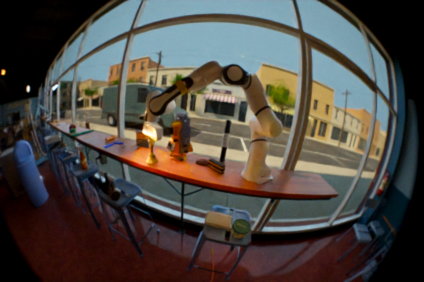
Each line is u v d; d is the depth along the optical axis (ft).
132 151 2.859
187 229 4.270
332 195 1.590
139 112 17.487
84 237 2.203
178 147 2.580
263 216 3.440
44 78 6.871
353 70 1.464
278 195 1.883
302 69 2.139
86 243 2.030
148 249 2.991
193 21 2.490
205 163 2.700
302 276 1.515
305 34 1.747
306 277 1.382
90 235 2.450
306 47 1.958
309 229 3.196
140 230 3.700
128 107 17.748
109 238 2.789
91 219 3.158
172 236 3.809
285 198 2.018
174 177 2.235
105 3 2.297
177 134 2.614
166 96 1.745
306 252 2.510
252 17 2.015
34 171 1.769
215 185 2.089
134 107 17.480
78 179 2.534
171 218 4.321
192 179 2.157
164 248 3.208
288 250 2.940
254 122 2.179
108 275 1.388
